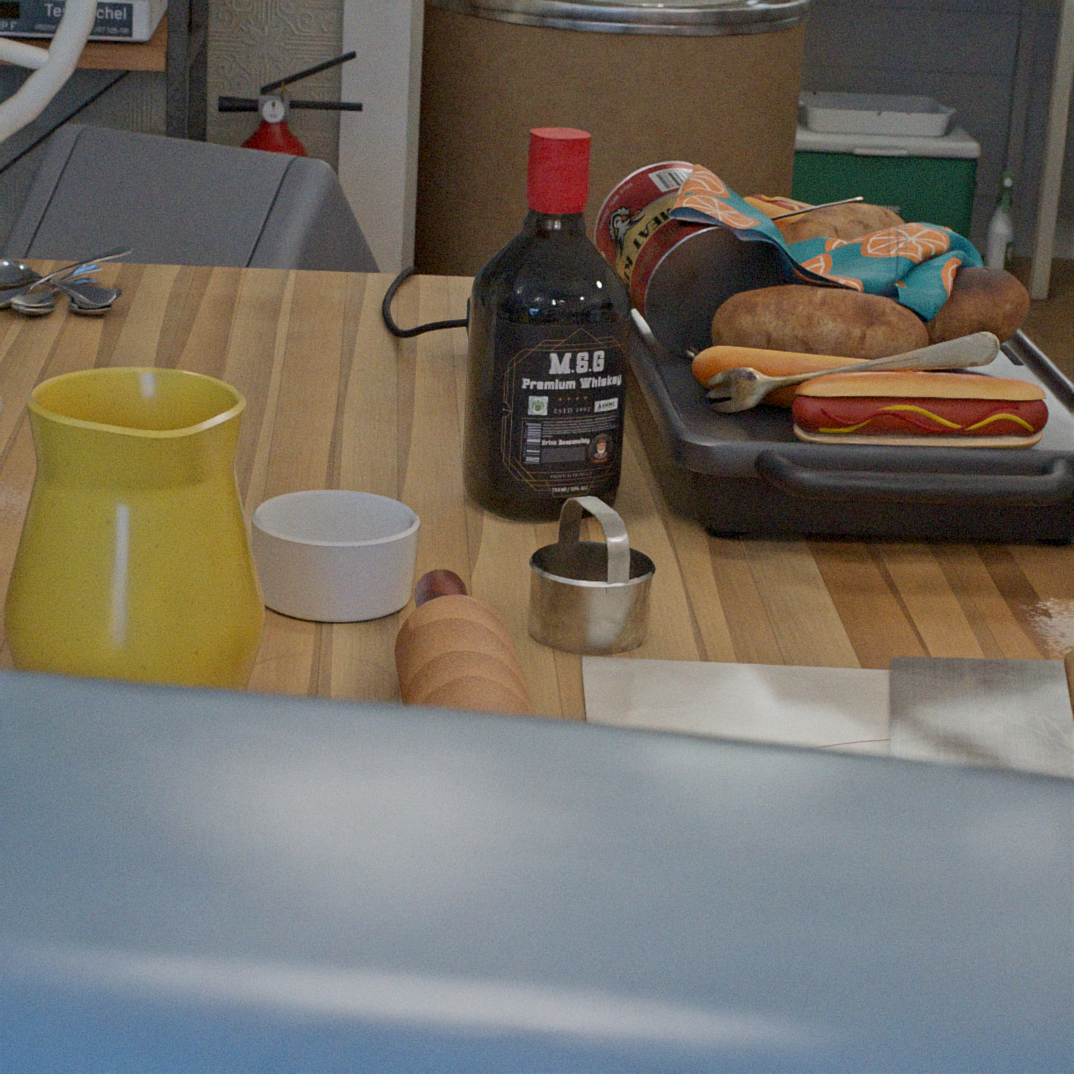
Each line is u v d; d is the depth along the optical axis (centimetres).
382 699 131.6
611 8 363.5
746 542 157.0
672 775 35.5
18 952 30.0
